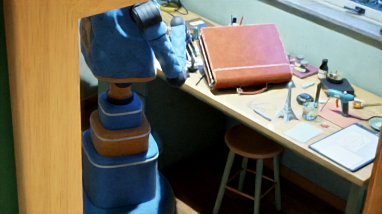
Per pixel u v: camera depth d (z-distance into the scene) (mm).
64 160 617
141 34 3030
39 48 552
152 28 2907
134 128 3355
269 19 3826
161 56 2996
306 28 3654
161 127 3932
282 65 3414
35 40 546
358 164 2862
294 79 3532
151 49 3074
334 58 3577
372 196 1485
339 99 3371
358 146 2983
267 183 4030
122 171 3363
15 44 537
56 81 576
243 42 3431
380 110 3298
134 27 3002
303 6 3590
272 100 3320
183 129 4074
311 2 3649
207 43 3379
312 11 3553
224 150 4311
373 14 3436
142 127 3367
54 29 555
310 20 3619
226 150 4313
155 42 2947
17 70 548
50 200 624
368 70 3444
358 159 2895
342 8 3558
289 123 3140
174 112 3959
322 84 3443
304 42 3692
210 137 4285
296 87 3454
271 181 4050
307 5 3606
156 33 2919
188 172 4080
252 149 3460
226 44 3401
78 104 603
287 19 3732
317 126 3132
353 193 2883
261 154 3427
